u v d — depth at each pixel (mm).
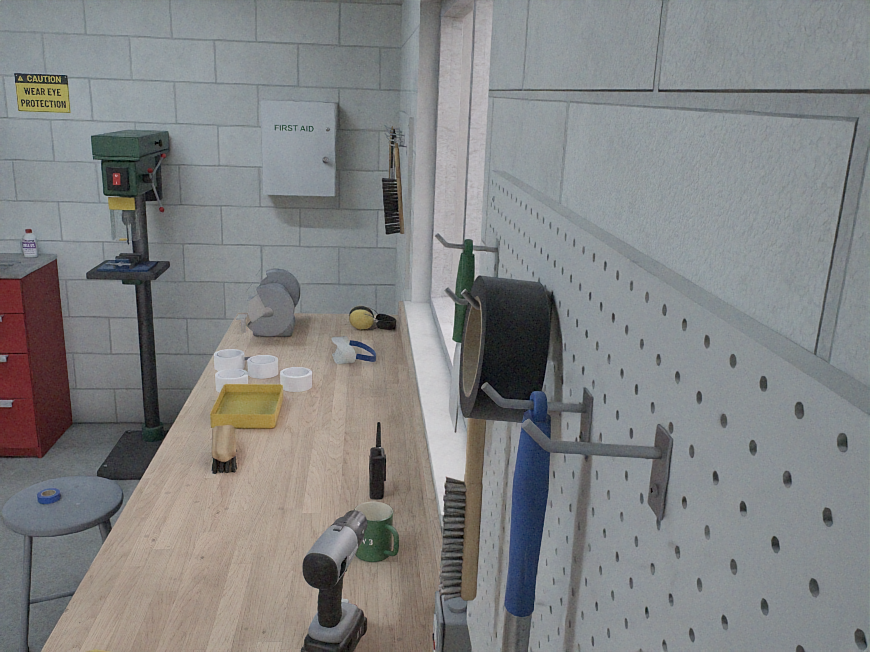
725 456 325
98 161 4024
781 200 315
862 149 264
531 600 552
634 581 432
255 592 1519
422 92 2614
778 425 284
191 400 2425
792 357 285
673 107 427
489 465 931
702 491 347
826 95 285
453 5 2178
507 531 810
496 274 887
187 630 1406
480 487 809
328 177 3992
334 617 1316
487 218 1076
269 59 3953
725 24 366
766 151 327
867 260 260
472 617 1057
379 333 3164
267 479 1956
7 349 3793
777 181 318
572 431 564
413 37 2892
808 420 265
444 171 2648
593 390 513
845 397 247
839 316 275
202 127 4019
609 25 542
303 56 3962
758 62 335
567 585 572
